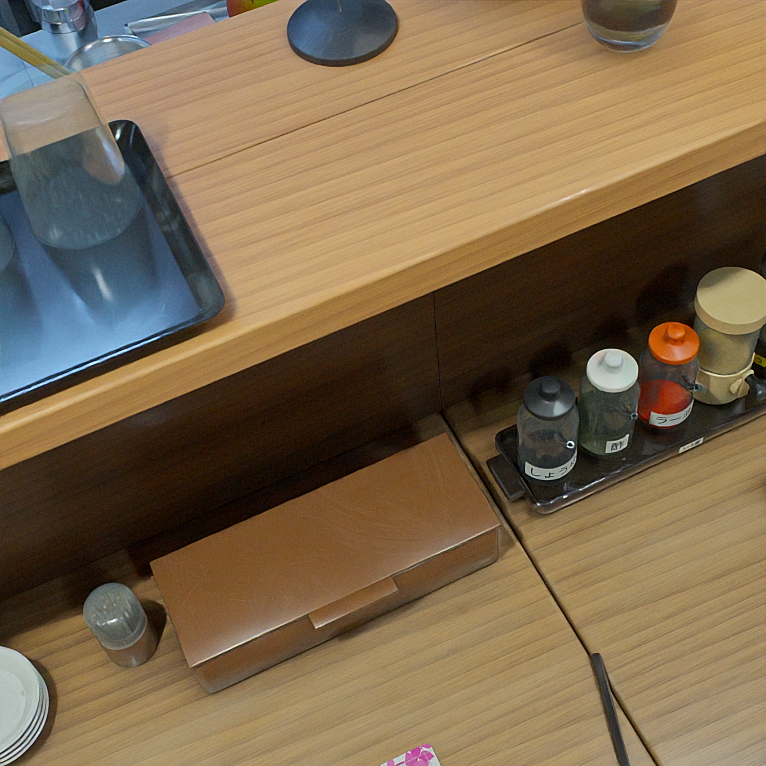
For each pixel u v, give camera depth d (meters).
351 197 0.702
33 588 0.977
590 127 0.720
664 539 0.955
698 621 0.912
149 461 0.916
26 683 0.891
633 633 0.911
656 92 0.734
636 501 0.978
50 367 0.641
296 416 0.957
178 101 0.767
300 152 0.729
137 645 0.904
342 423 0.994
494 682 0.897
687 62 0.748
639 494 0.982
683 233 1.003
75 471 0.885
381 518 0.916
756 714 0.866
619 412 0.935
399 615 0.936
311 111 0.750
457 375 1.015
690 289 1.078
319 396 0.950
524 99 0.740
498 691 0.893
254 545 0.911
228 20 0.812
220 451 0.947
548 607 0.929
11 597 0.973
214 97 0.766
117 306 0.662
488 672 0.902
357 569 0.892
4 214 0.714
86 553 0.973
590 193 0.691
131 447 0.893
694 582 0.931
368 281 0.664
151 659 0.932
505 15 0.790
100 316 0.659
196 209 0.707
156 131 0.751
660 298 1.067
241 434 0.942
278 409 0.939
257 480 1.002
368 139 0.731
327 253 0.677
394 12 0.792
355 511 0.922
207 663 0.865
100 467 0.895
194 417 0.899
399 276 0.672
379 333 0.921
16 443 0.636
